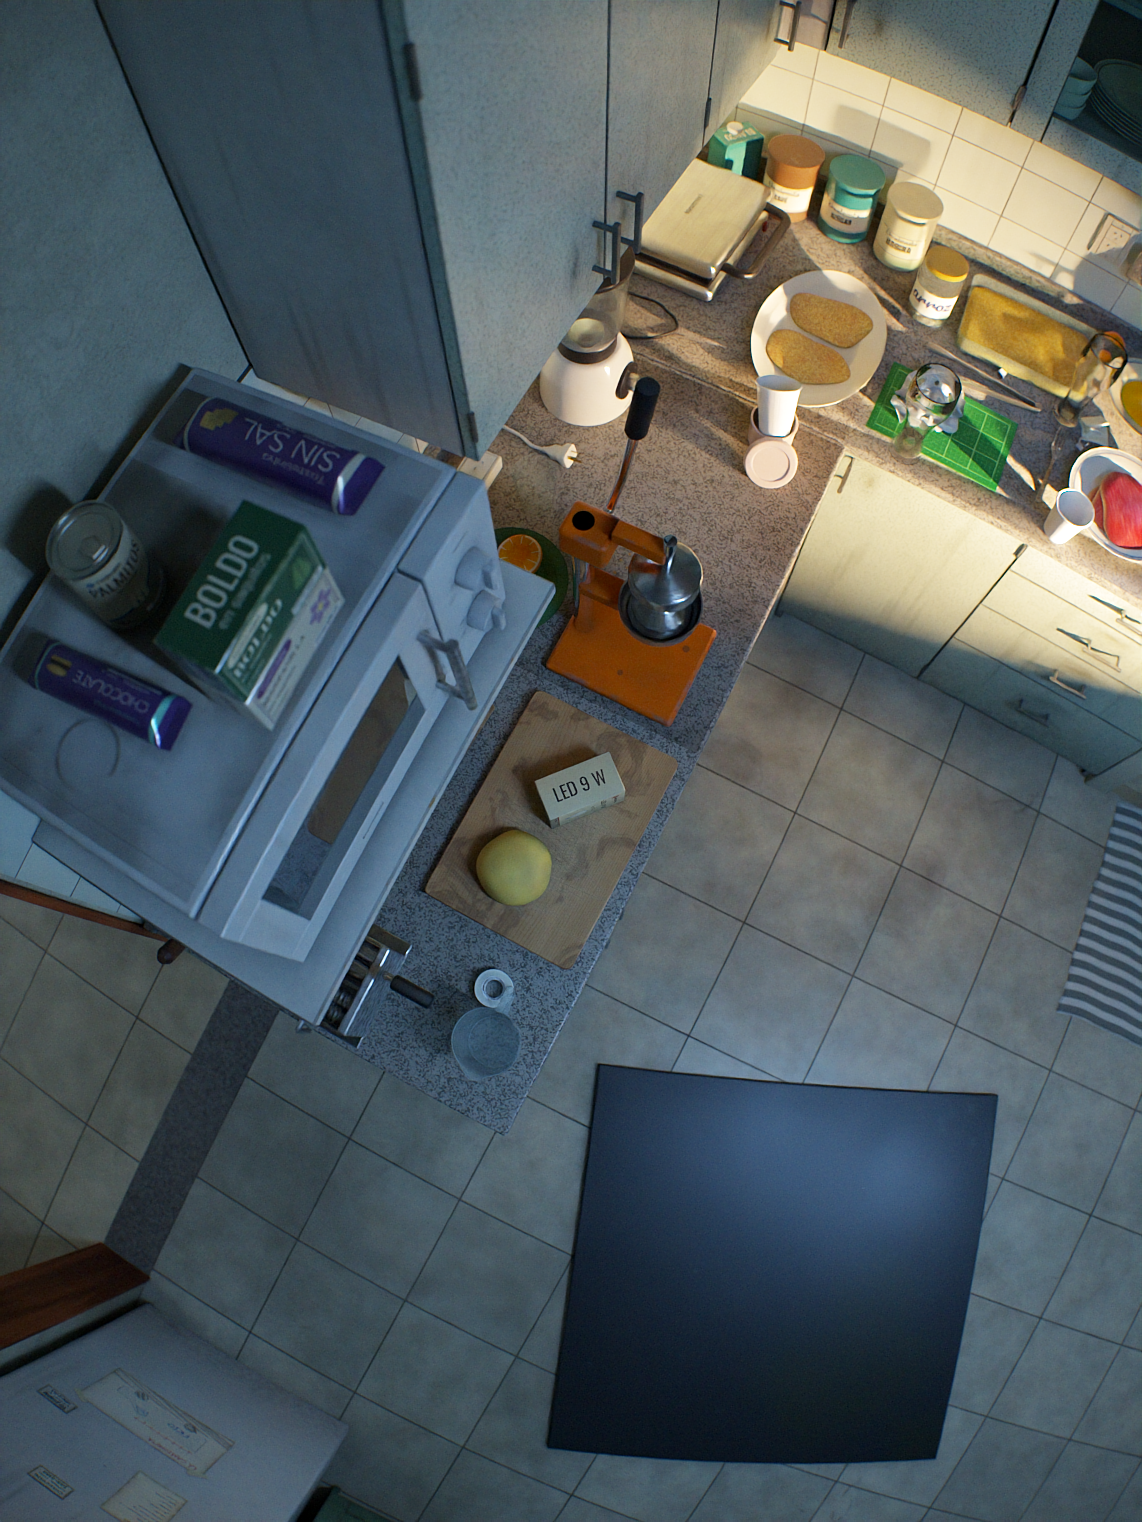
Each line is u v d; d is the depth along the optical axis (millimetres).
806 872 2441
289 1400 2007
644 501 1697
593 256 1055
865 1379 2087
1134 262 1598
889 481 1822
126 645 850
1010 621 2027
